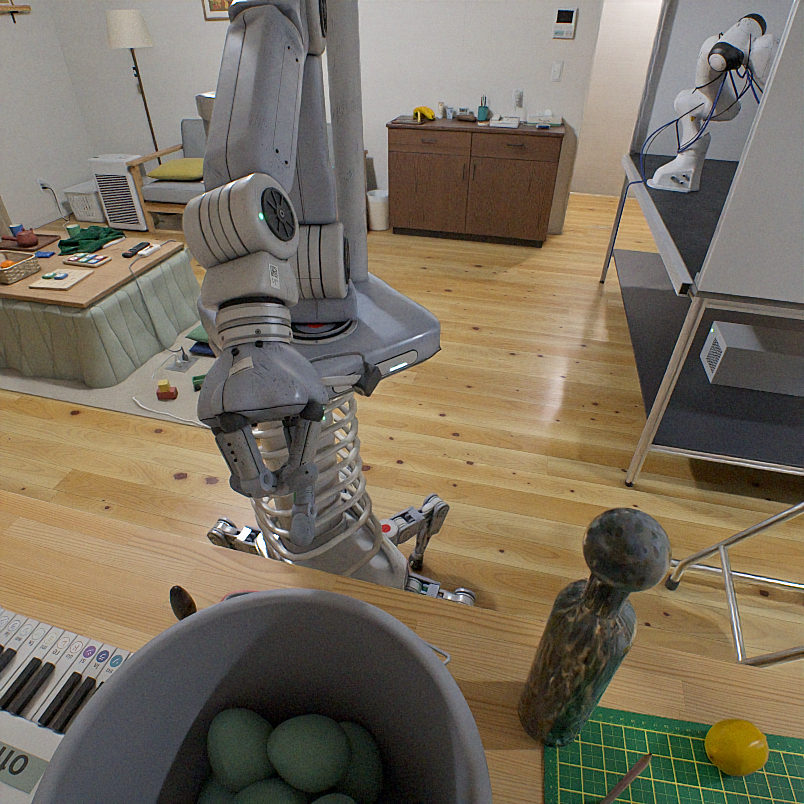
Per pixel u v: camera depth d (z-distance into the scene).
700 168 2.138
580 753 0.549
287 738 0.419
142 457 1.961
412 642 0.387
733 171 2.508
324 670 0.472
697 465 1.934
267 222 0.387
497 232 3.725
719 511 1.751
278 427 1.033
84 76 4.191
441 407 2.220
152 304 2.501
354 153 0.818
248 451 0.366
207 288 0.395
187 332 2.732
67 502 1.773
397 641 0.394
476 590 1.511
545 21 3.222
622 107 4.470
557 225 3.977
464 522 1.716
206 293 0.393
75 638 0.611
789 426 1.768
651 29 4.084
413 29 3.434
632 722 0.574
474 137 3.383
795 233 1.214
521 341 2.673
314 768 0.411
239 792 0.411
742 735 0.514
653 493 1.820
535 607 1.466
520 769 0.540
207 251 0.398
